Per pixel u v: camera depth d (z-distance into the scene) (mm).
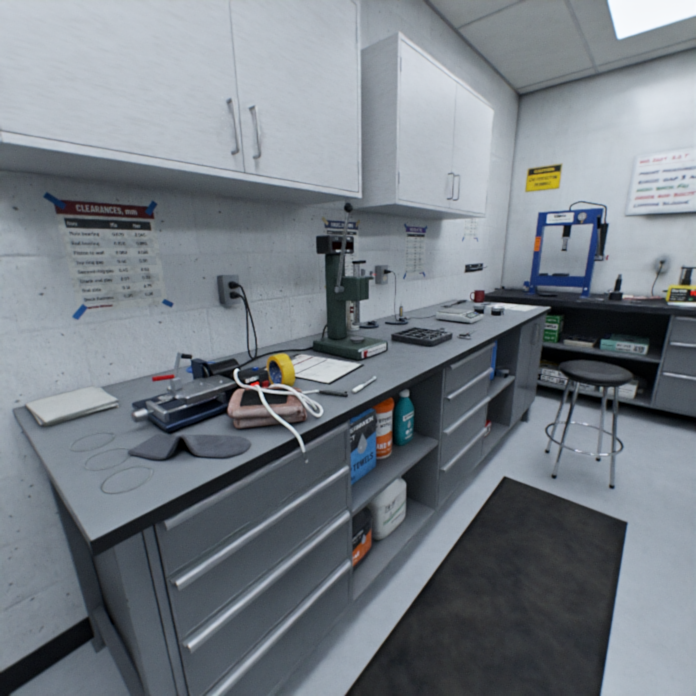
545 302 2996
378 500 1444
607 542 1629
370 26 1781
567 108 3144
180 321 1312
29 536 1077
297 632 1018
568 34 2410
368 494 1216
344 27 1256
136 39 811
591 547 1603
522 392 2526
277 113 1113
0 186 910
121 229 1122
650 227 2961
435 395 1515
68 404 968
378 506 1436
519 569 1499
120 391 1107
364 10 1734
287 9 1080
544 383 3185
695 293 2548
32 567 1096
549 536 1668
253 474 776
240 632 850
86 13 740
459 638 1236
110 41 777
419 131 1700
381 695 1081
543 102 3246
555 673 1130
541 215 3152
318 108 1229
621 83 2885
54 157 794
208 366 1035
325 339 1536
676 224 2857
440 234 2668
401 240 2297
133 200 1136
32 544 1086
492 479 2106
